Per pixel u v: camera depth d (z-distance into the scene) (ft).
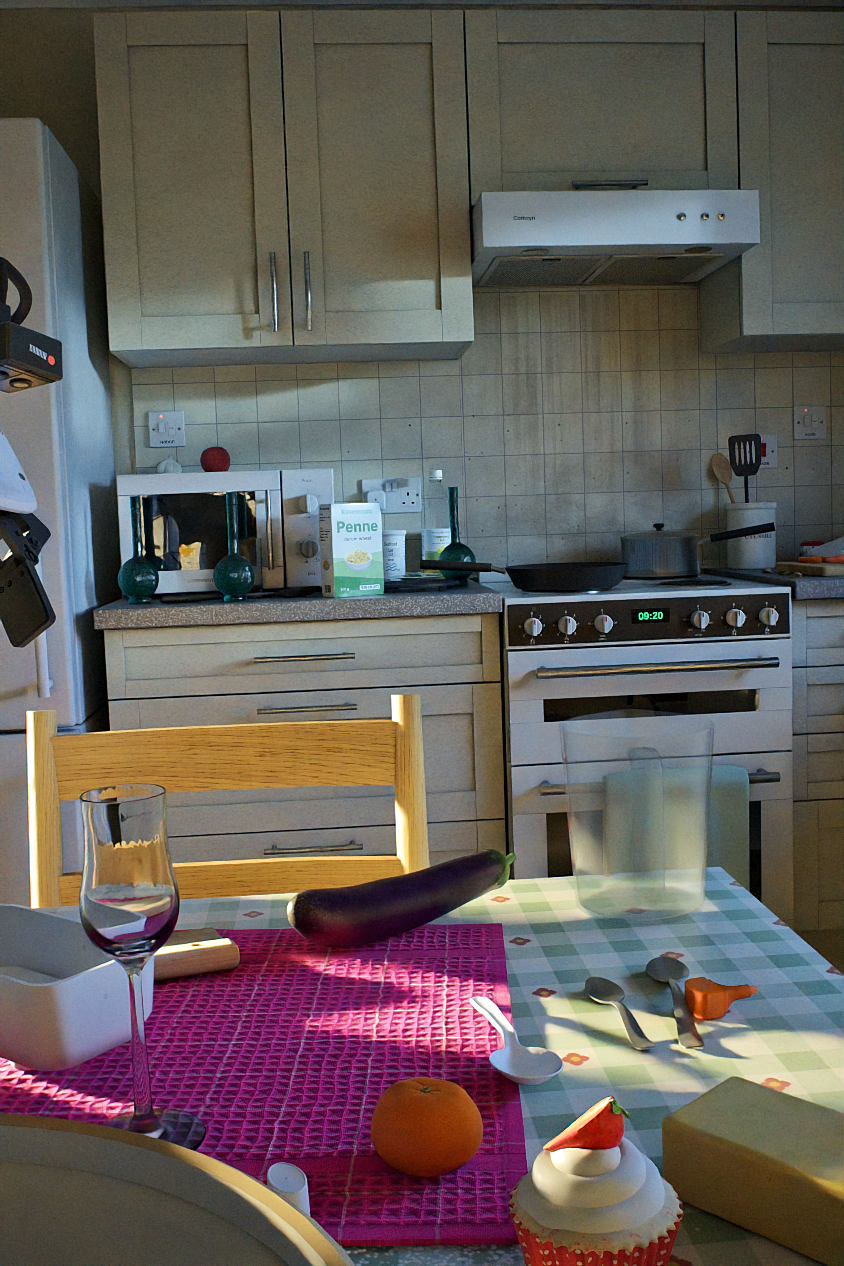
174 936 3.013
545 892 3.339
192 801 8.237
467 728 8.353
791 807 8.441
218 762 3.924
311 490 8.671
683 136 8.976
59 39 9.518
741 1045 2.346
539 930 3.038
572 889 3.356
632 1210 1.543
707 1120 1.814
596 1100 2.149
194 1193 1.100
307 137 8.724
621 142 8.941
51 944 2.484
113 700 8.127
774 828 8.444
